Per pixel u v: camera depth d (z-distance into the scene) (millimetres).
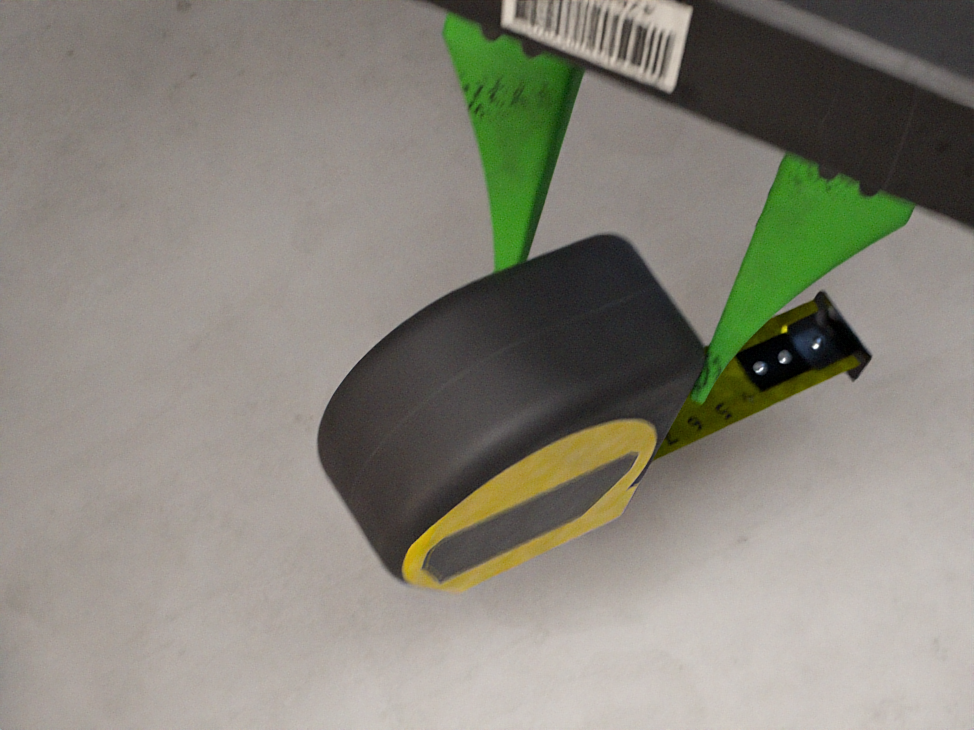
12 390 636
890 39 212
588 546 622
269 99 654
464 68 367
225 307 640
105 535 626
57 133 653
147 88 656
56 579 623
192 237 645
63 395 635
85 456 631
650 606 618
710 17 215
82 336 639
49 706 615
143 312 640
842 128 225
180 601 621
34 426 633
